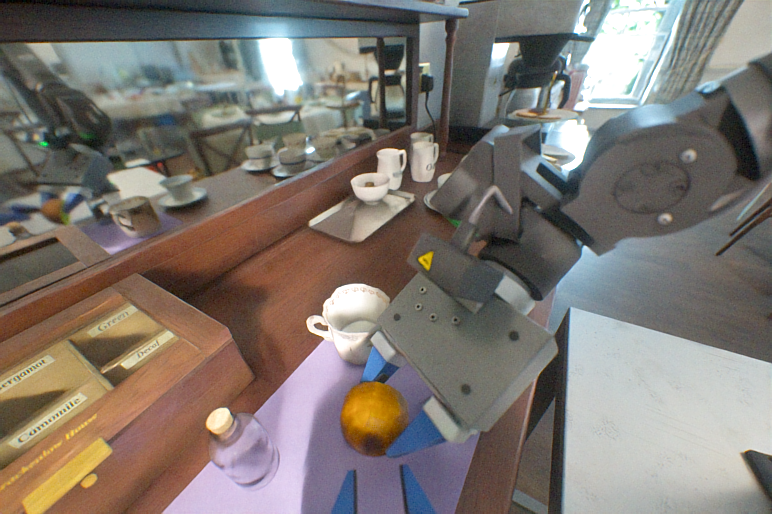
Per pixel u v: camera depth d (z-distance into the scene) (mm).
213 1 312
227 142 452
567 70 2693
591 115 4426
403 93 839
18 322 309
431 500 239
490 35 894
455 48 963
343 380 330
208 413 293
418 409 300
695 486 241
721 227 2142
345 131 676
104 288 364
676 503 233
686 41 3409
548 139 1075
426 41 972
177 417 263
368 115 731
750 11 3169
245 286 476
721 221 2208
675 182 137
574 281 1752
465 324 203
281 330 396
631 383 315
